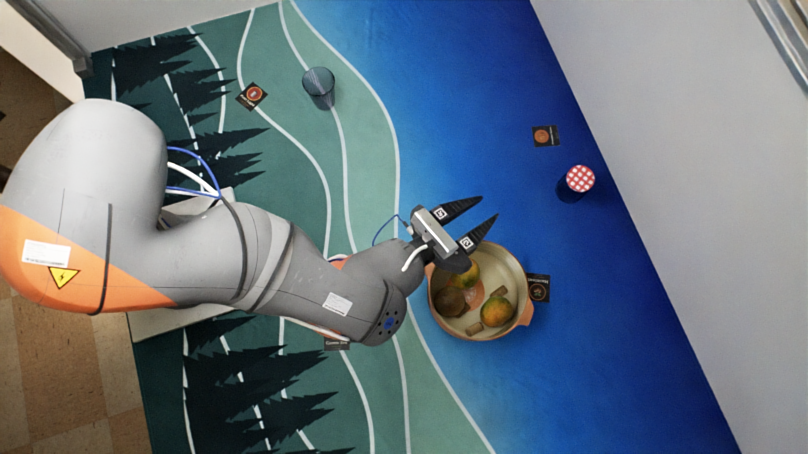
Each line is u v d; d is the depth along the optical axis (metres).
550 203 1.284
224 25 1.412
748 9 0.761
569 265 1.243
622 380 1.173
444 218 0.886
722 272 1.006
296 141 1.323
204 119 1.337
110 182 0.471
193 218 0.604
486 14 1.429
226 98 1.353
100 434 1.927
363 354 1.184
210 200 1.261
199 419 1.143
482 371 1.176
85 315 2.043
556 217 1.275
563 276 1.236
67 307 0.484
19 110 2.277
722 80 0.853
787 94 0.743
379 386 1.165
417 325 1.202
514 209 1.279
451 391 1.164
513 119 1.345
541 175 1.304
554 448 1.134
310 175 1.298
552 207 1.282
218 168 1.301
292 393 1.160
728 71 0.835
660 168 1.096
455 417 1.149
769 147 0.803
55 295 0.466
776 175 0.807
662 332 1.203
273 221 0.631
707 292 1.073
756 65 0.779
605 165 1.313
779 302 0.885
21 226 0.443
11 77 2.320
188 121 1.335
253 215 0.614
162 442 1.130
